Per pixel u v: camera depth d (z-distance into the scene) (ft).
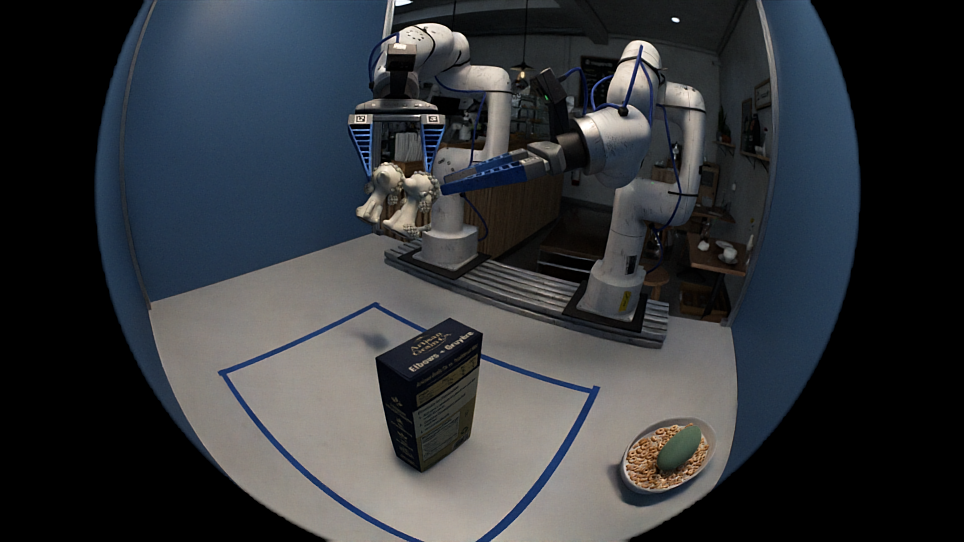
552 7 11.008
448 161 2.588
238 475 0.323
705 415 1.020
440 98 8.123
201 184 1.798
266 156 2.361
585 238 7.947
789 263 1.074
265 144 2.329
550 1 10.977
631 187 1.954
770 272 1.371
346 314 2.083
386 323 2.066
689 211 1.738
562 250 7.185
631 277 2.037
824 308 0.398
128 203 1.008
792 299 0.876
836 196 0.518
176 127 1.473
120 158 0.834
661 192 1.834
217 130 1.867
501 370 1.710
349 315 2.076
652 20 10.982
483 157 2.478
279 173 2.512
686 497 0.345
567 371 1.692
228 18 1.618
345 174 3.205
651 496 0.549
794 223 1.112
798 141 1.107
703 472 0.511
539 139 10.273
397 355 0.869
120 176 0.856
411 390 0.775
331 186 3.071
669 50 13.209
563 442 1.125
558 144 1.311
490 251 8.936
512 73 17.990
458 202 2.694
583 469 0.915
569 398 1.455
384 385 0.849
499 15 14.719
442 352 0.909
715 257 4.733
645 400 1.335
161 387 0.340
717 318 3.975
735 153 8.971
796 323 0.702
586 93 1.477
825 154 0.676
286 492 0.465
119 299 0.293
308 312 1.998
